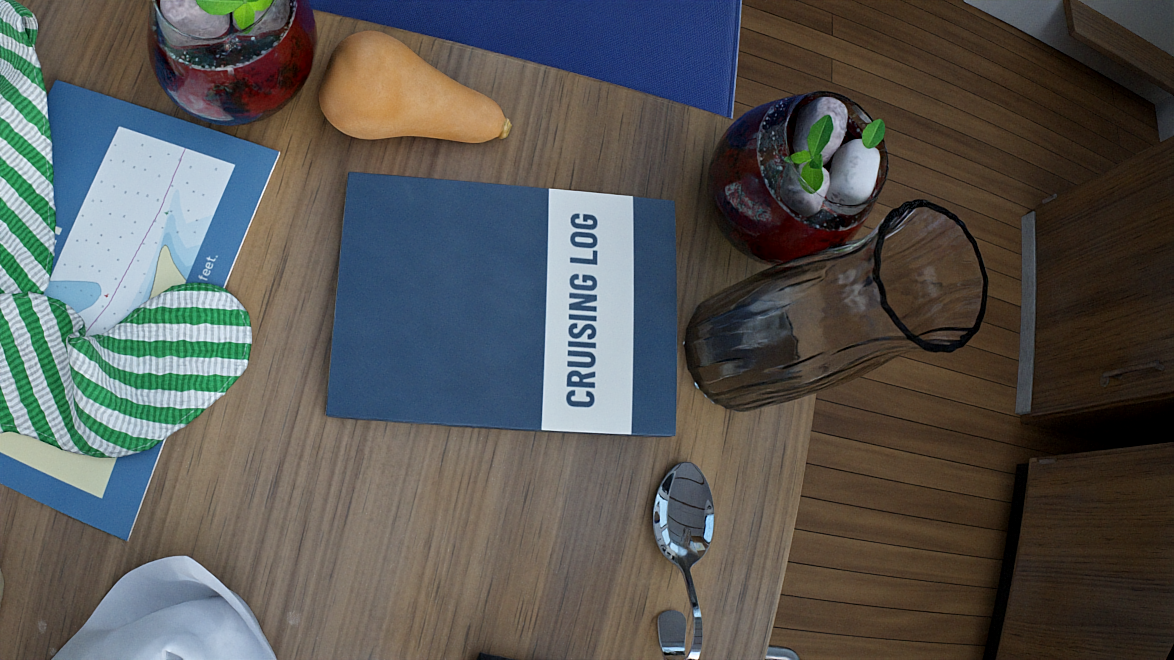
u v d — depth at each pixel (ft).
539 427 1.520
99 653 1.289
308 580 1.480
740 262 1.676
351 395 1.522
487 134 1.646
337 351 1.542
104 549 1.475
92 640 1.342
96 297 1.588
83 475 1.498
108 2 1.777
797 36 4.630
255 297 1.616
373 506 1.522
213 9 1.363
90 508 1.482
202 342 1.562
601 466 1.557
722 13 2.896
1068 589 3.031
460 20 2.830
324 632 1.456
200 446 1.536
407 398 1.525
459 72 1.760
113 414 1.449
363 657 1.446
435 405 1.524
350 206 1.616
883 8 4.741
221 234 1.632
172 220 1.635
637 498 1.543
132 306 1.587
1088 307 3.582
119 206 1.639
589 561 1.508
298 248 1.645
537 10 2.855
